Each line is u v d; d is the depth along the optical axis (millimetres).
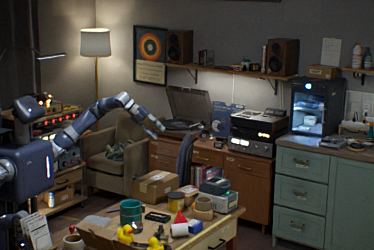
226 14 5140
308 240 4506
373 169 4112
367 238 4246
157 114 5788
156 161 5314
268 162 4677
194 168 5142
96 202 5539
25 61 5233
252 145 4774
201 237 2887
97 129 5987
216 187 3130
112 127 5801
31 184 3030
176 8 5415
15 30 5130
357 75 4396
